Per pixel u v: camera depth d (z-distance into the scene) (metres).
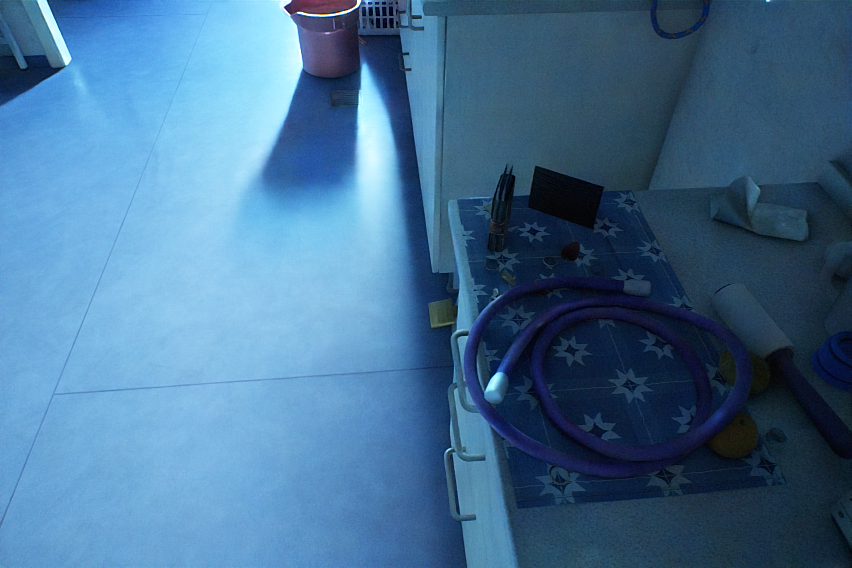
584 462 0.603
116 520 1.372
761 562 0.556
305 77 2.840
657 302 0.754
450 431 1.403
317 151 2.414
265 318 1.798
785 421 0.660
